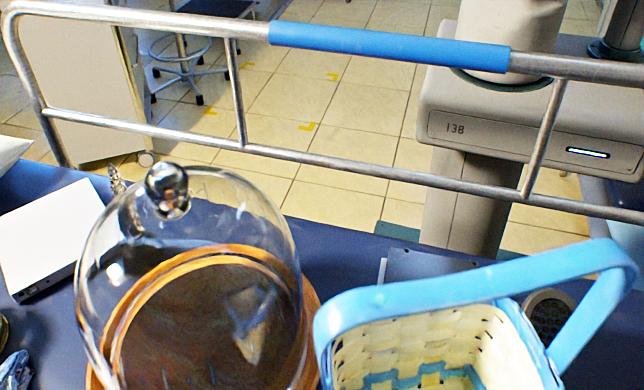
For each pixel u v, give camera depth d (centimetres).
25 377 46.1
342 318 23.5
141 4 355.8
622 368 46.1
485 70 48.2
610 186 161.1
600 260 25.8
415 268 51.3
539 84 66.1
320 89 254.0
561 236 171.3
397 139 218.4
